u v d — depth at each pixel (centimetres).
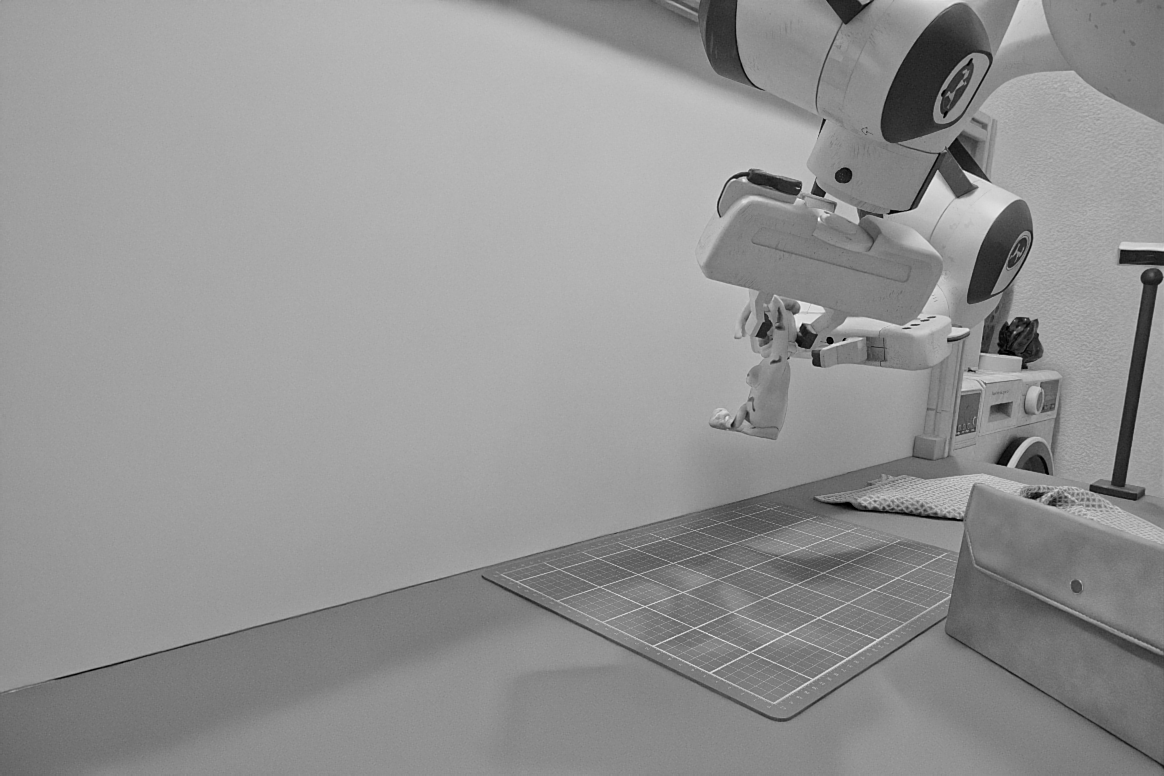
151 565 52.0
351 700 49.0
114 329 48.5
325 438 59.4
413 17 59.6
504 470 72.4
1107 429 222.5
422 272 63.3
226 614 56.0
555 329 74.4
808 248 65.2
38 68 44.0
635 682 53.7
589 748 45.8
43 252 45.4
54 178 45.3
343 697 49.3
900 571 78.5
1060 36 16.3
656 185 81.4
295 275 56.0
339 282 58.4
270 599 58.2
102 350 48.2
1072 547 54.6
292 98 54.1
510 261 69.4
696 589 70.1
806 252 65.4
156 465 51.3
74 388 47.5
